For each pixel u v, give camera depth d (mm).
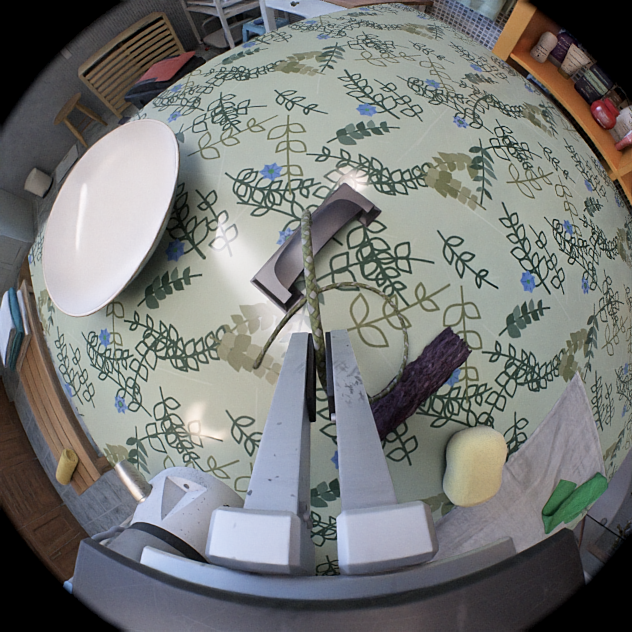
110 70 773
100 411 224
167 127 185
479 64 236
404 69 236
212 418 222
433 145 229
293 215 228
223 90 239
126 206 224
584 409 210
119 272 218
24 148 756
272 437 57
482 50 239
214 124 236
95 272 220
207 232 230
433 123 231
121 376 226
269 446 55
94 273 220
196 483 197
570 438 209
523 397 215
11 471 702
